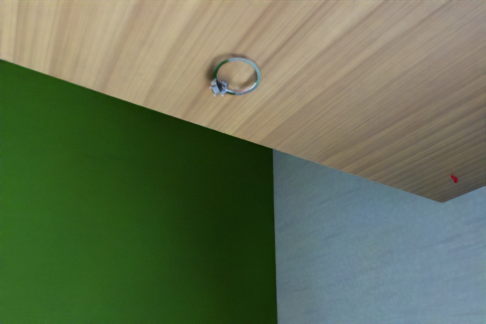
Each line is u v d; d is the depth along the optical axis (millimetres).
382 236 454
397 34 137
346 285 483
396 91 172
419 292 403
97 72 125
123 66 125
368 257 464
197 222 514
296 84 154
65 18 102
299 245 570
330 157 227
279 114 172
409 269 417
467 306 360
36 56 112
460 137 233
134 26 111
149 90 140
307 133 194
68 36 108
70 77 124
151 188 473
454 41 146
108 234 414
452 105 193
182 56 127
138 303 421
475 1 128
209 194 542
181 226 493
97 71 125
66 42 110
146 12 107
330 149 216
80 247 386
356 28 130
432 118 203
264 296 571
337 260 504
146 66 128
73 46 112
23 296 332
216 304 502
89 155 420
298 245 572
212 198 545
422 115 198
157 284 445
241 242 565
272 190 648
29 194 359
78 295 372
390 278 434
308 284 539
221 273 522
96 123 436
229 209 564
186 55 127
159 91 141
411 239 422
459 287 370
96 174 421
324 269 520
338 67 148
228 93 143
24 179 358
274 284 594
